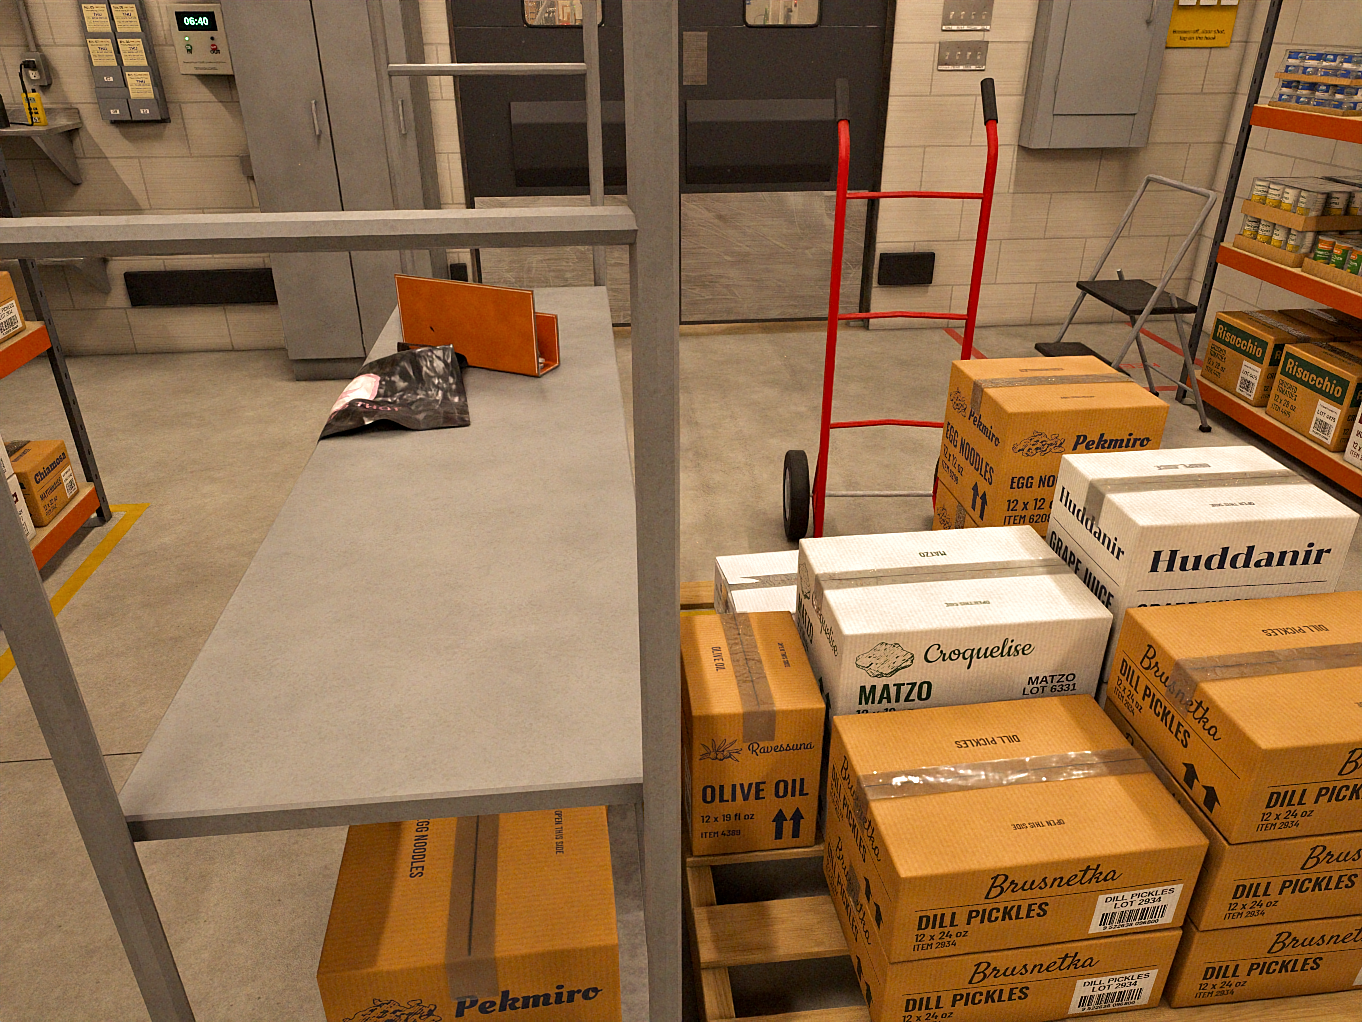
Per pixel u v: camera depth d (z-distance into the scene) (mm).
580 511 1100
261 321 4287
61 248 487
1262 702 1189
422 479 1174
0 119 3636
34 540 2547
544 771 726
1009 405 1836
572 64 1809
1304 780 1148
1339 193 3093
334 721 777
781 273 4522
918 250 4461
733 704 1458
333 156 3581
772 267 4505
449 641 875
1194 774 1240
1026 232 4477
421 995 994
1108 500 1473
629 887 1401
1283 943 1289
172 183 3998
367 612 917
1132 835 1204
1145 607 1376
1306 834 1194
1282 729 1144
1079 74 4043
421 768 729
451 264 4243
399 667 841
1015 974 1256
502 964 991
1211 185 4471
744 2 3993
